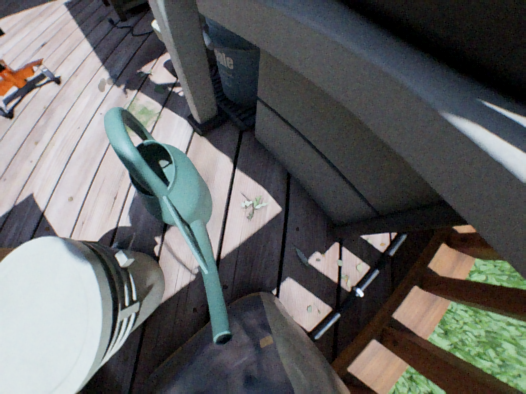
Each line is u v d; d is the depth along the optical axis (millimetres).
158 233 418
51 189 468
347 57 114
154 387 189
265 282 377
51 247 189
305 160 355
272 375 100
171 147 308
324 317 347
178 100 565
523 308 154
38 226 428
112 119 187
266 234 413
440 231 341
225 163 476
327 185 342
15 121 581
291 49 148
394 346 232
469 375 143
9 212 447
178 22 238
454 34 82
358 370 246
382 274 370
